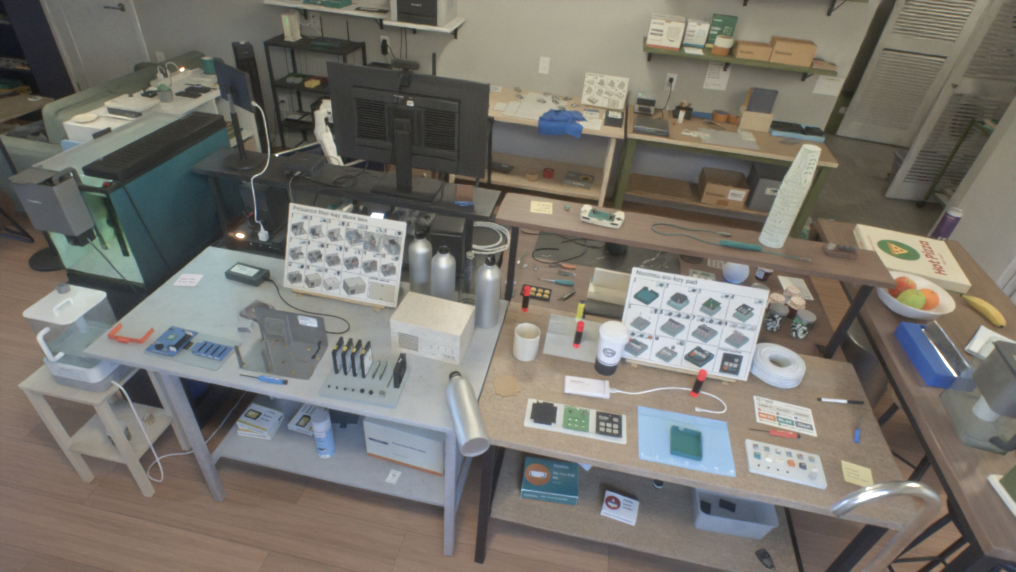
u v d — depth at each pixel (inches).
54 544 77.00
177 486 85.37
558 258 90.32
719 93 151.24
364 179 78.41
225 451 80.14
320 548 79.41
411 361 67.91
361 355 62.39
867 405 67.90
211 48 172.14
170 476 86.63
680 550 73.43
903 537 49.04
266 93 177.48
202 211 83.28
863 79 224.71
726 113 151.00
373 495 86.71
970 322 74.11
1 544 76.45
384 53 161.01
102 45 179.13
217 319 71.26
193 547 78.14
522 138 169.68
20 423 92.24
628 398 65.77
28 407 94.91
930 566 76.81
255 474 88.04
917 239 88.37
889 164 217.62
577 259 90.52
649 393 66.69
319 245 75.01
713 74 148.72
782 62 133.85
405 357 64.53
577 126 139.15
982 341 69.87
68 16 175.50
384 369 65.28
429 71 163.14
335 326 71.93
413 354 68.91
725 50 135.12
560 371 68.51
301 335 68.13
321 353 67.64
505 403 63.67
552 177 160.03
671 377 69.18
